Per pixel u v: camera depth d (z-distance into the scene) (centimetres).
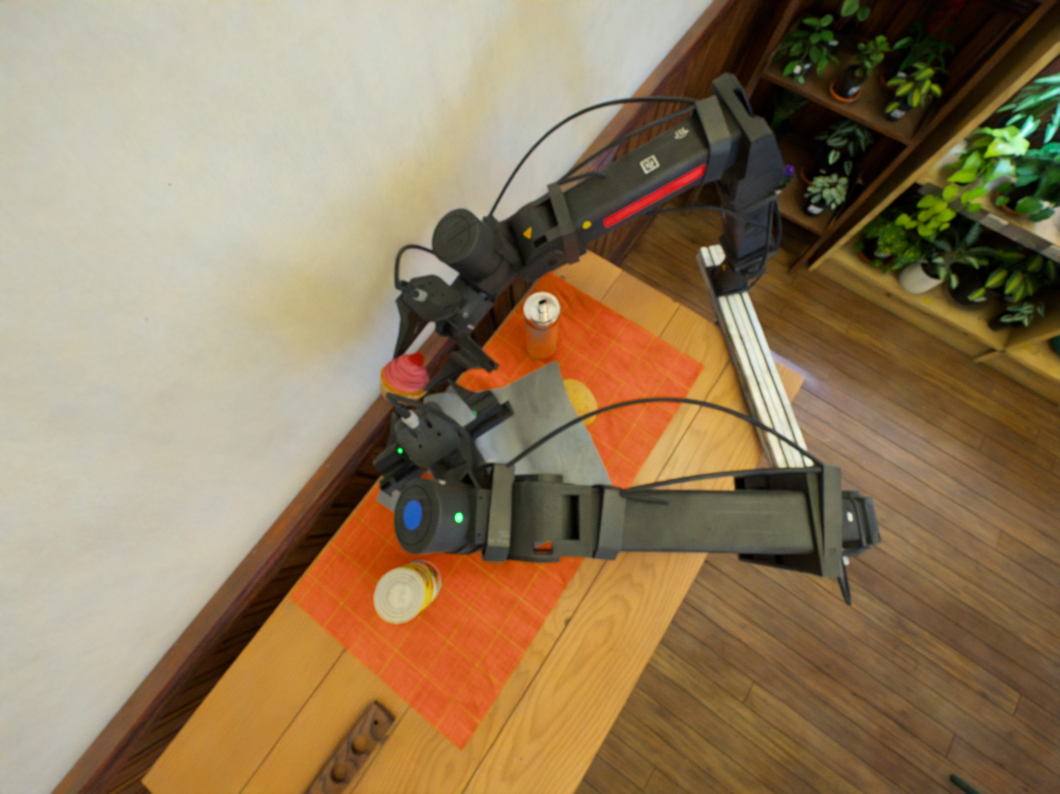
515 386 76.9
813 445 162.3
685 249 188.4
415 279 43.7
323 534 87.5
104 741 59.9
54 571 39.1
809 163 169.7
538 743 62.6
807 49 126.3
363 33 35.1
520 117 61.9
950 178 122.4
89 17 22.0
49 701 48.0
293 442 60.4
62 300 28.1
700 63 120.4
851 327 176.3
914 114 130.0
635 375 79.0
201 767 62.2
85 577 42.6
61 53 21.9
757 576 149.2
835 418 165.2
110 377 33.7
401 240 55.1
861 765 132.5
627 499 34.5
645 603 67.9
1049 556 149.3
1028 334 152.0
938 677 139.2
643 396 77.8
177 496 47.2
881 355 172.7
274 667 65.9
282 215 38.5
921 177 130.3
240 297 39.7
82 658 48.7
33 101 22.0
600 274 85.4
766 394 74.5
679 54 97.8
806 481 34.3
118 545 43.9
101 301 30.1
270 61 30.5
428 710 63.9
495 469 36.5
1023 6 111.9
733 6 112.3
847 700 137.7
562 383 71.2
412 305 44.0
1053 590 146.1
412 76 41.8
